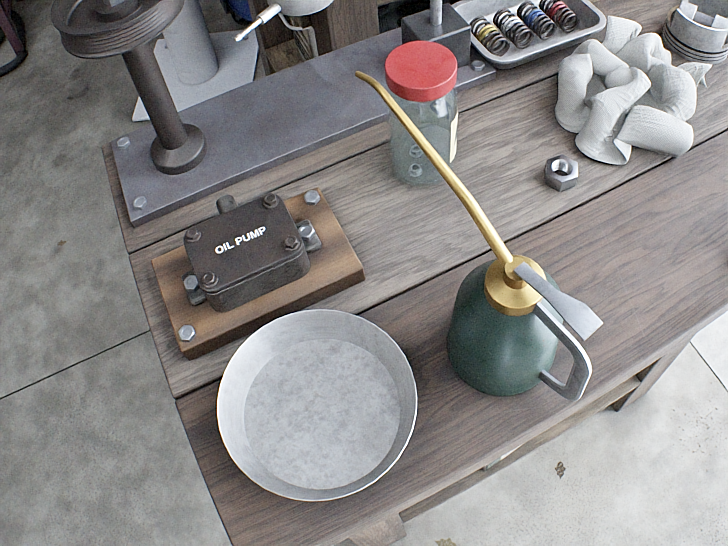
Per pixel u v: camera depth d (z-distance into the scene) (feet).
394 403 1.572
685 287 1.831
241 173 2.008
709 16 2.396
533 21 2.495
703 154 2.138
